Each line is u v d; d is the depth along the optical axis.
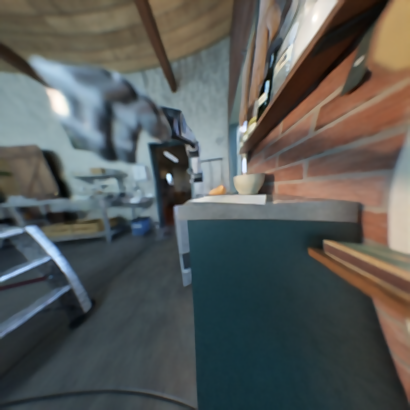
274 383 0.305
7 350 0.875
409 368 0.249
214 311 0.317
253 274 0.283
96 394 0.623
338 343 0.269
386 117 0.214
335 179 0.262
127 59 1.874
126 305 0.882
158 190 2.294
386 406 0.270
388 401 0.269
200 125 1.887
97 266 1.370
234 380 0.324
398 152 0.204
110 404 0.595
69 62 2.030
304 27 0.266
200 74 1.805
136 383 0.610
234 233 0.279
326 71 0.305
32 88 2.346
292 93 0.326
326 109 0.285
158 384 0.594
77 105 0.122
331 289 0.257
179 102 1.907
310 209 0.242
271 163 0.478
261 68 0.499
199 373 0.342
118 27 1.648
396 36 0.184
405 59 0.173
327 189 0.274
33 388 0.704
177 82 1.879
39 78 1.981
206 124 1.867
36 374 0.738
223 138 1.841
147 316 0.792
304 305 0.271
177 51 1.772
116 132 2.201
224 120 1.808
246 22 0.977
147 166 2.158
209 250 0.299
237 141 1.658
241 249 0.281
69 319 0.854
